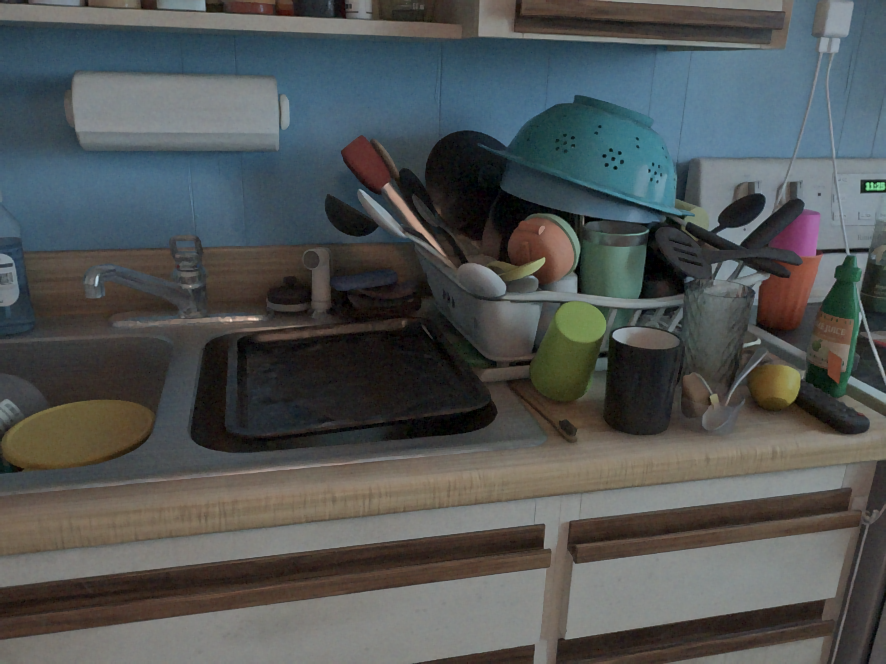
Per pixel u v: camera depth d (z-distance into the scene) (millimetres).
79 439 866
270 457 789
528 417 896
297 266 1284
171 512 711
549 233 932
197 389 965
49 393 1124
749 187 1353
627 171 1014
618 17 959
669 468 834
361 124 1251
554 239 930
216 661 783
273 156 1235
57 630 718
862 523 941
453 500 780
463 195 1244
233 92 1083
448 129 1288
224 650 781
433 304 1271
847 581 1047
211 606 750
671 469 835
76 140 1158
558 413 919
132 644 753
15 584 723
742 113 1408
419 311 1254
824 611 1009
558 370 911
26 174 1157
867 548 1009
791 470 912
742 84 1389
